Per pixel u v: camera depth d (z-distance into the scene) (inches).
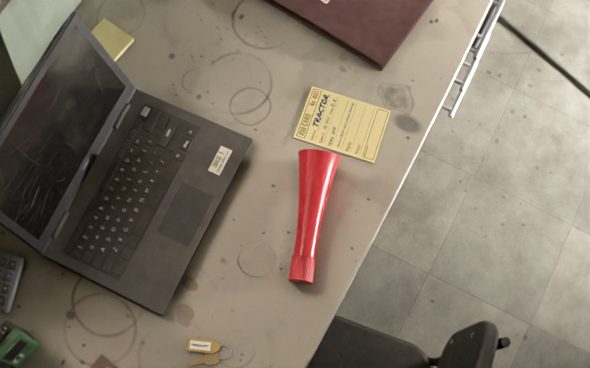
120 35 59.55
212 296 53.33
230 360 51.88
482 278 83.15
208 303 53.17
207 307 53.08
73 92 51.82
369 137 57.00
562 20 93.65
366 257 84.03
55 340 52.30
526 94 90.29
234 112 57.79
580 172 87.06
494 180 86.80
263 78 58.68
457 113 89.50
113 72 54.77
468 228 85.00
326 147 56.77
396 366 62.85
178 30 60.09
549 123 89.07
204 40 59.78
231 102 58.05
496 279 83.09
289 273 53.83
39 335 52.40
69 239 53.88
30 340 50.18
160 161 55.69
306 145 56.90
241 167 56.38
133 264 53.31
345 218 55.10
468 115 89.41
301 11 59.69
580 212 85.48
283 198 55.60
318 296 53.29
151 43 59.74
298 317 52.83
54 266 54.02
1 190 48.42
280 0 60.03
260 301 53.20
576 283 82.81
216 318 52.83
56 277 53.76
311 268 52.57
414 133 57.17
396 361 62.98
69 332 52.49
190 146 56.10
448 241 84.54
